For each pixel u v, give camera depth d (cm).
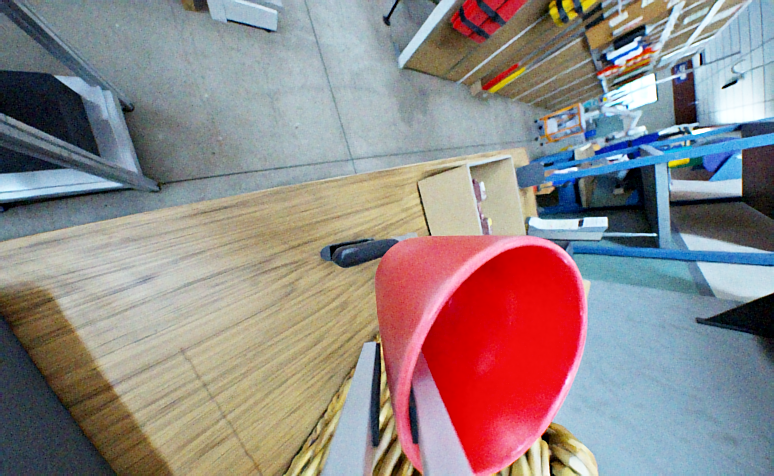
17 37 50.6
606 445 34.0
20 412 10.7
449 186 32.0
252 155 88.8
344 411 5.1
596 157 142.1
